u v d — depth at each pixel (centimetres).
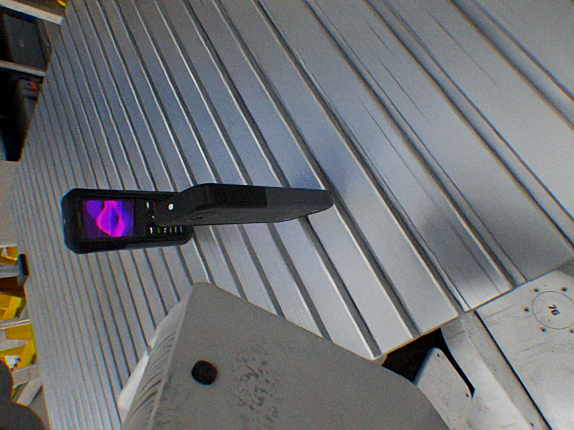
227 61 39.3
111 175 59.0
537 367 57.9
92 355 65.3
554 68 20.5
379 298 27.9
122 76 55.8
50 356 81.1
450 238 24.4
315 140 31.7
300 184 32.9
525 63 22.5
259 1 37.7
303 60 32.4
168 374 6.1
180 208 21.9
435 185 25.0
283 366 8.3
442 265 24.8
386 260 27.5
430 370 53.6
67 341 74.2
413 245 26.3
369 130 28.2
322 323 32.7
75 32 68.2
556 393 56.3
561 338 55.8
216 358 7.2
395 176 26.9
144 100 51.4
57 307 77.5
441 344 60.4
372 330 28.3
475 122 24.4
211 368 6.6
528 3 21.3
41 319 85.1
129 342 55.7
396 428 8.6
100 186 61.9
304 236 32.7
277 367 8.2
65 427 75.3
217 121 41.3
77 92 68.1
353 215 29.3
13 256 189.7
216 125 40.9
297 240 33.2
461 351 58.2
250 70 37.0
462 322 59.3
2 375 47.4
